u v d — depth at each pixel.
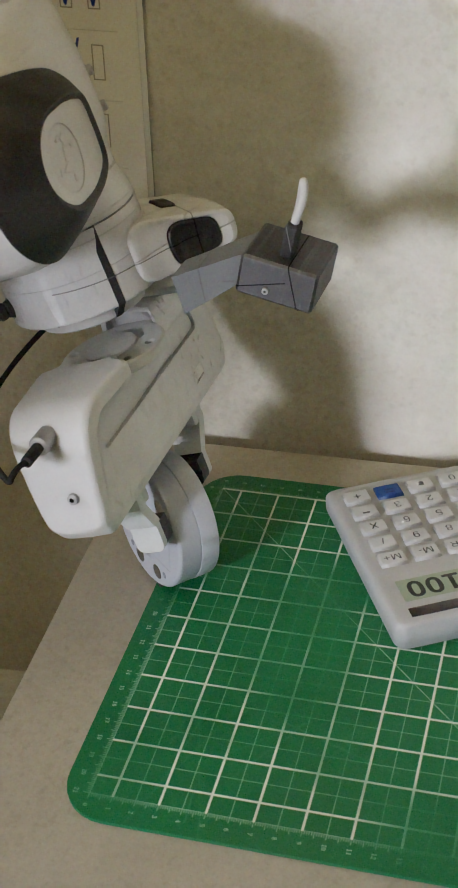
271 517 0.951
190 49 0.888
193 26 0.879
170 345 0.864
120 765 0.783
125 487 0.789
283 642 0.854
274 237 0.769
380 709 0.807
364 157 0.899
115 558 0.930
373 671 0.831
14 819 0.761
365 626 0.862
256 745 0.790
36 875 0.731
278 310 0.977
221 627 0.868
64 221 0.679
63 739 0.805
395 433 1.010
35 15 0.728
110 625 0.879
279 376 1.007
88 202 0.695
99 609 0.891
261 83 0.889
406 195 0.907
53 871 0.732
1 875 0.732
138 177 0.943
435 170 0.892
